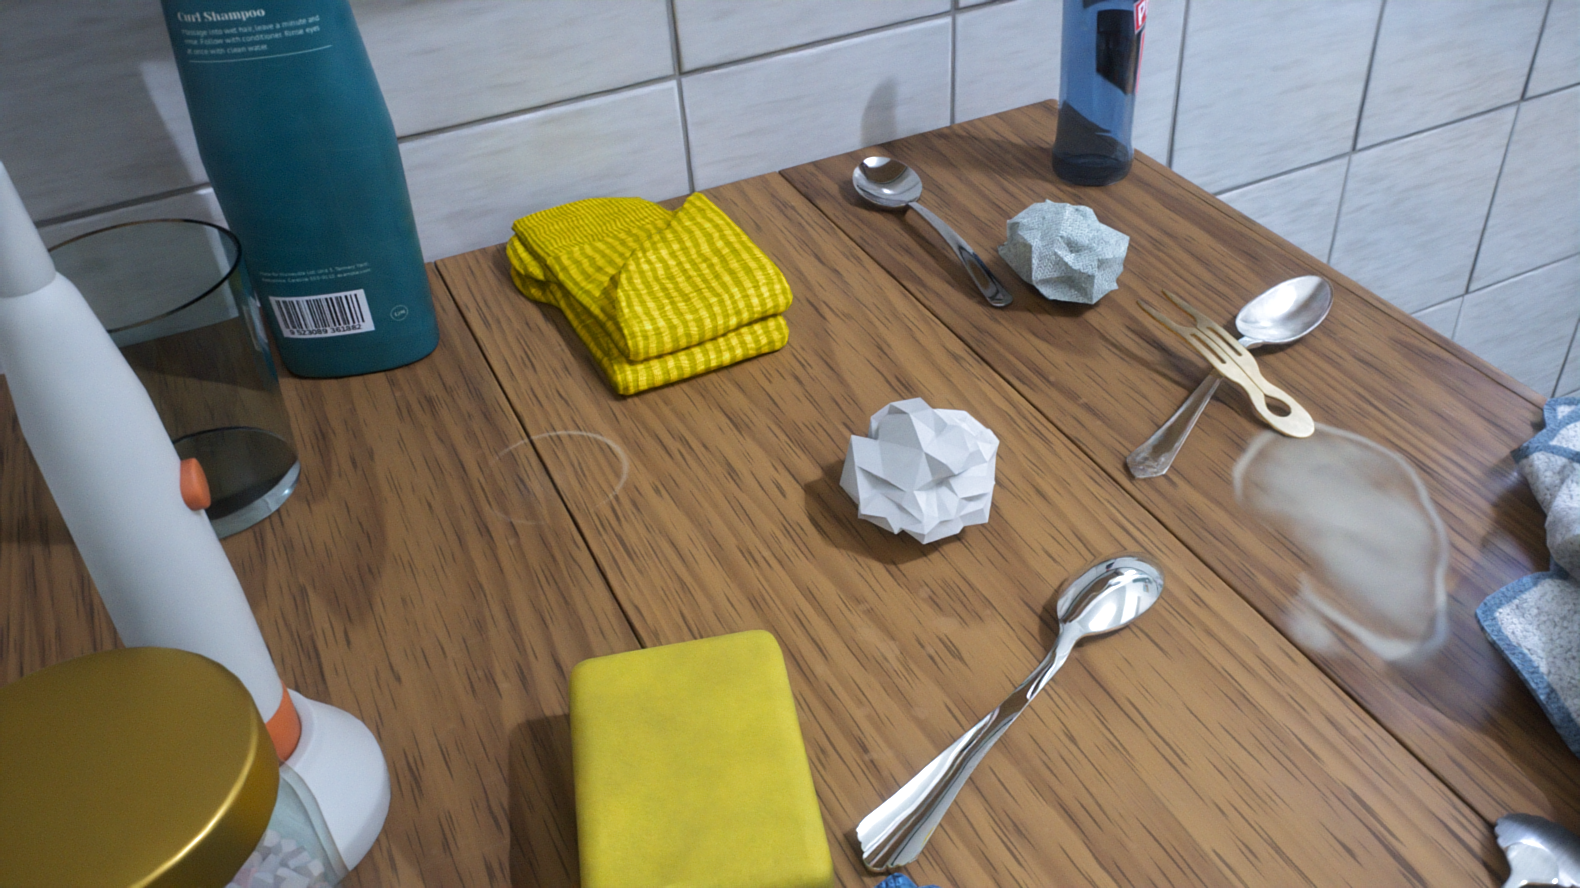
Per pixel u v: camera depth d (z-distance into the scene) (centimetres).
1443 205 95.5
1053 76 74.0
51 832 23.1
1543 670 37.4
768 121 67.6
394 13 56.8
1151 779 37.8
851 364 54.8
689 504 48.3
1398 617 42.2
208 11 46.2
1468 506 46.2
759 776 34.5
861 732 39.6
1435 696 39.7
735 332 55.0
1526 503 46.1
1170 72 77.6
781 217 65.0
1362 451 48.8
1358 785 37.3
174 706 25.3
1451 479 47.3
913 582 44.6
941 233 60.8
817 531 46.8
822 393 53.3
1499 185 97.2
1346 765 37.9
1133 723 39.4
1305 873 35.2
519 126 61.9
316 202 50.7
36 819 23.4
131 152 55.2
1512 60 90.3
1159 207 63.9
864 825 36.4
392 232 52.6
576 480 49.7
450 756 39.7
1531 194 99.4
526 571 45.9
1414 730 38.7
